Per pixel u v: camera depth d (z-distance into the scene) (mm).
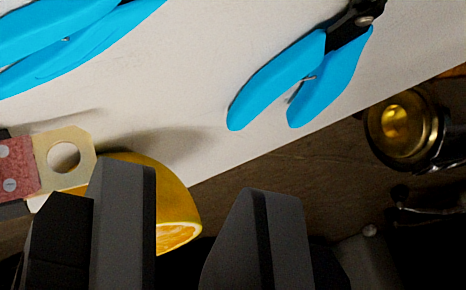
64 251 114
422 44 449
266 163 2924
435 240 4193
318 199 3514
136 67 399
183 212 453
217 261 131
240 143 522
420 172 1593
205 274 135
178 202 454
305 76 452
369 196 3676
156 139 485
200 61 408
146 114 450
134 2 333
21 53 337
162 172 464
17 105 407
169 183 460
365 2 379
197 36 384
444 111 1555
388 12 405
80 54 356
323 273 120
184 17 366
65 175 416
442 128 1556
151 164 466
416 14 414
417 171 1597
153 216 116
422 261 4745
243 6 369
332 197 3539
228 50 404
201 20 372
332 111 508
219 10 367
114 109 435
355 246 4304
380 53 447
